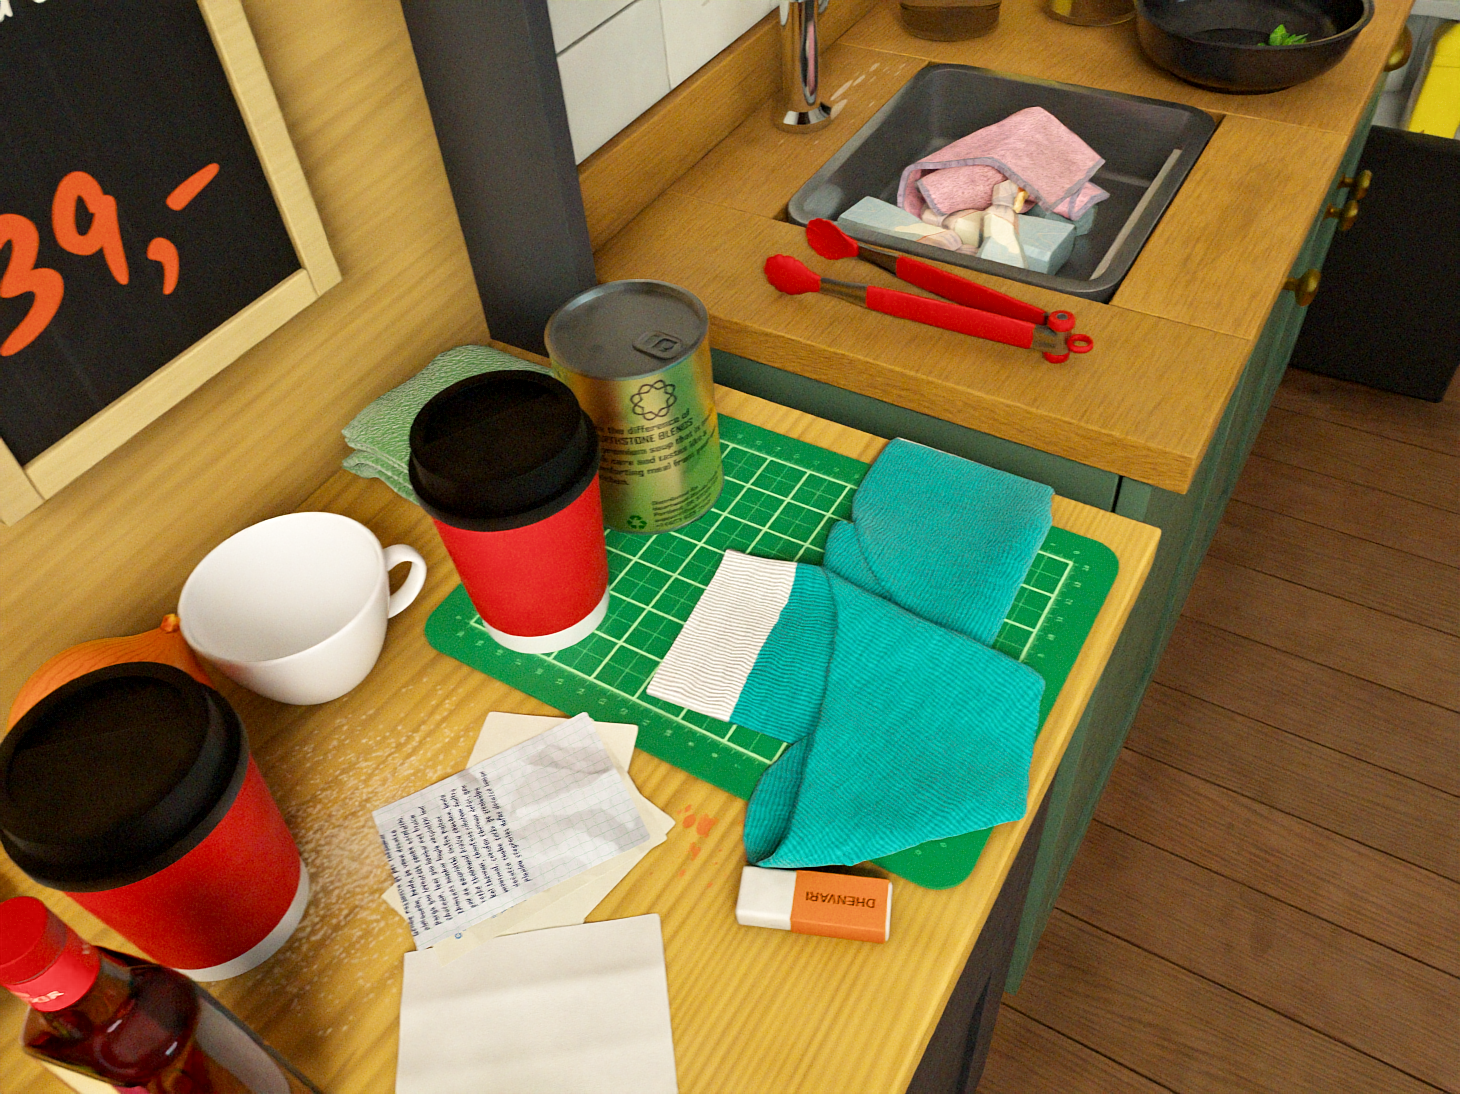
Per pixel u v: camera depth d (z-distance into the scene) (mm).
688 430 591
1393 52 1199
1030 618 574
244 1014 468
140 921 426
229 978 479
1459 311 1813
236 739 430
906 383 724
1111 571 591
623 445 585
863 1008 452
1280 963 1348
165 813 398
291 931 489
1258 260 772
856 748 516
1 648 539
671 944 475
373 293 666
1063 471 718
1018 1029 1318
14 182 446
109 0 454
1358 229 1810
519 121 625
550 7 722
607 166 812
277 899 471
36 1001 315
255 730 564
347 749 553
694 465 610
